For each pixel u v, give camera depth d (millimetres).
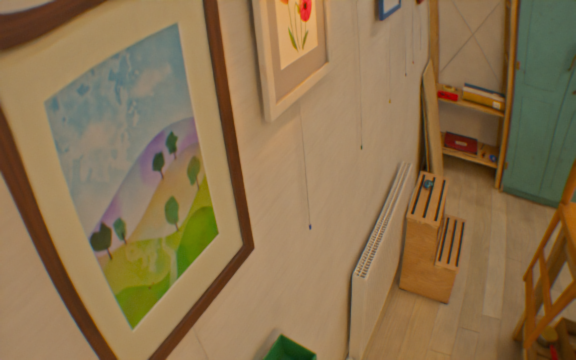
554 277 1095
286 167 726
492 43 2270
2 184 230
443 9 2455
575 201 1868
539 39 1633
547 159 1912
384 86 1308
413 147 2191
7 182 208
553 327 1191
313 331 1056
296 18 609
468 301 1700
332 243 1055
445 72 2713
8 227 240
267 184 672
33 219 237
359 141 1123
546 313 884
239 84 548
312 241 913
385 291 1655
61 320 307
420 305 1786
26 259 261
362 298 1244
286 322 860
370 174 1307
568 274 1563
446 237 1803
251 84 575
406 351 1579
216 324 596
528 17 1627
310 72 693
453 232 1819
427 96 2124
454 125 2872
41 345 279
